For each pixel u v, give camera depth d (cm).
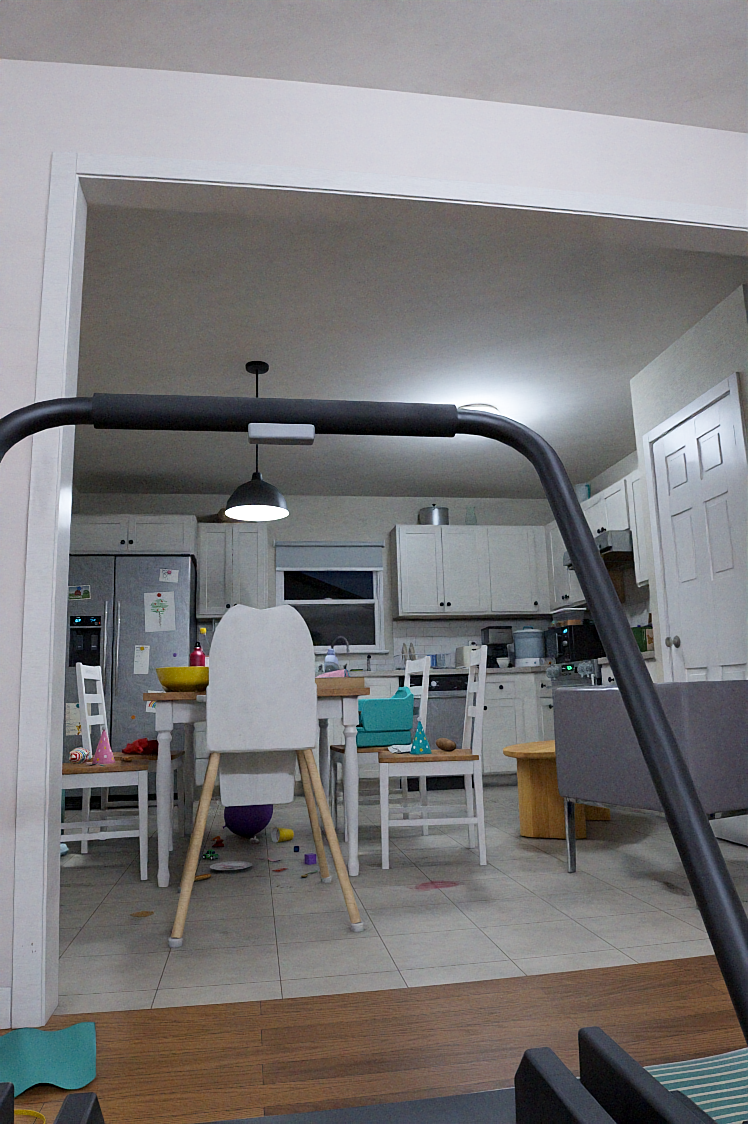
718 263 315.7
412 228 287.9
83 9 188.3
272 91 213.6
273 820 457.0
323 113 215.0
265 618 254.9
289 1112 127.7
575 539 65.0
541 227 229.3
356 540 662.8
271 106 212.7
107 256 298.7
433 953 209.1
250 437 68.7
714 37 202.1
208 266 308.8
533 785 377.9
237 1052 151.1
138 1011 172.7
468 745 363.0
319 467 583.8
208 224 281.1
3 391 187.0
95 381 415.1
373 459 568.3
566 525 66.3
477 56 208.3
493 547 647.8
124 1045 154.8
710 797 246.4
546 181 223.3
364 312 350.8
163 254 299.1
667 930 220.6
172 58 205.4
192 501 645.3
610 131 230.4
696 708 250.3
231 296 332.8
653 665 419.6
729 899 44.6
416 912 250.6
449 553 641.4
